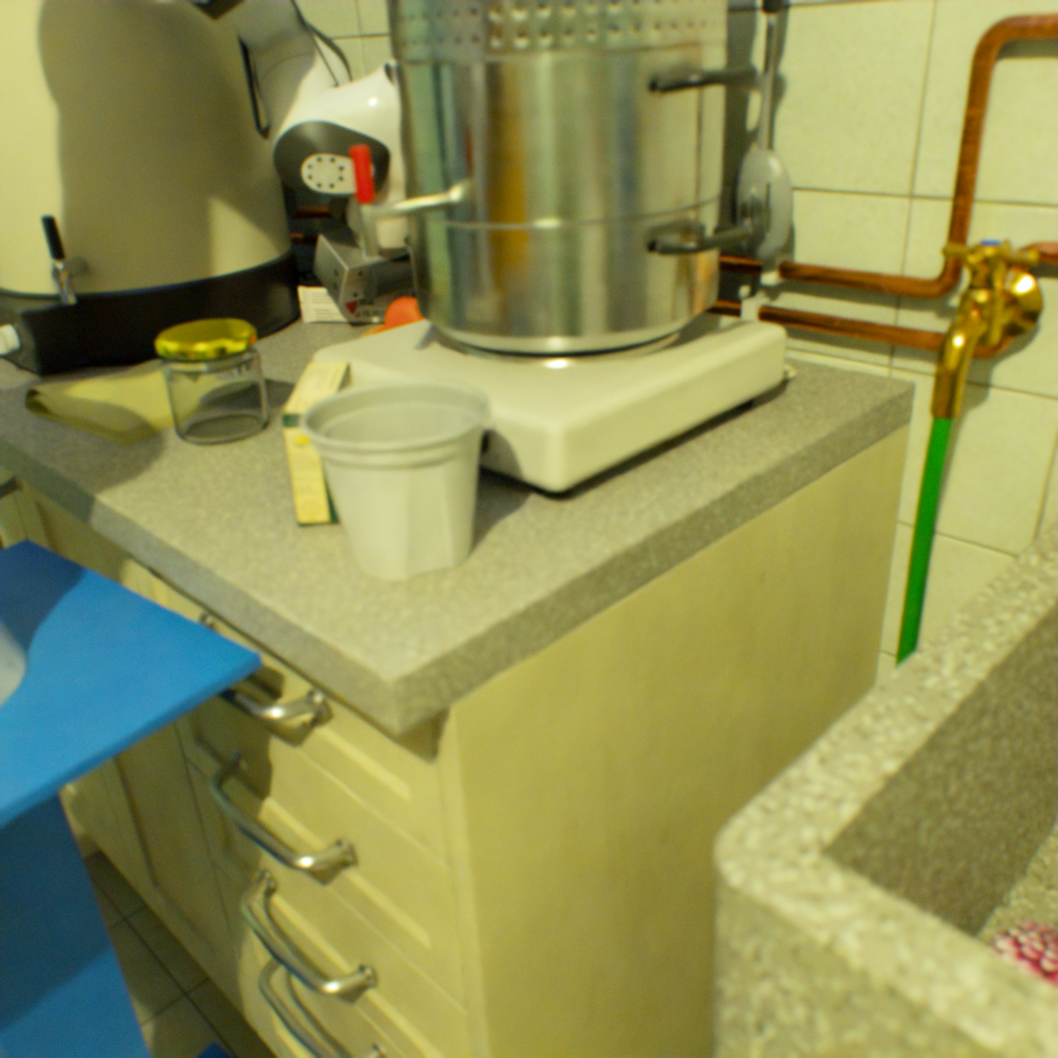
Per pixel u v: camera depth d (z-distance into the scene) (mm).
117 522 764
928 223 845
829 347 955
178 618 759
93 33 952
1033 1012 411
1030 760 770
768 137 923
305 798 818
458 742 586
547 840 687
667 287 743
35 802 594
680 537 695
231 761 867
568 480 692
